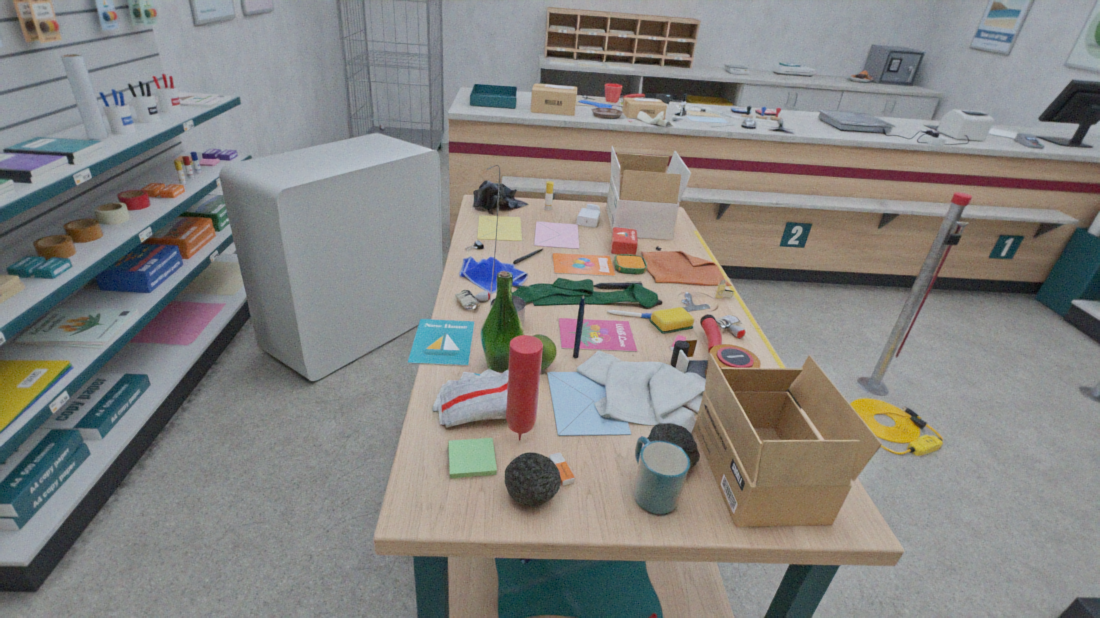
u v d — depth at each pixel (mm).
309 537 1836
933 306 3520
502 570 1430
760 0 5231
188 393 2353
